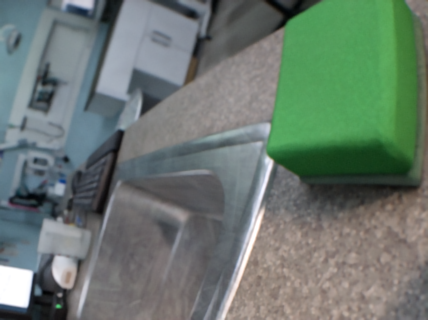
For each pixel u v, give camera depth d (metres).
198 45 2.006
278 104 0.097
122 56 1.886
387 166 0.064
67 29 2.614
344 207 0.098
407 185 0.067
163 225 0.569
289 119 0.092
